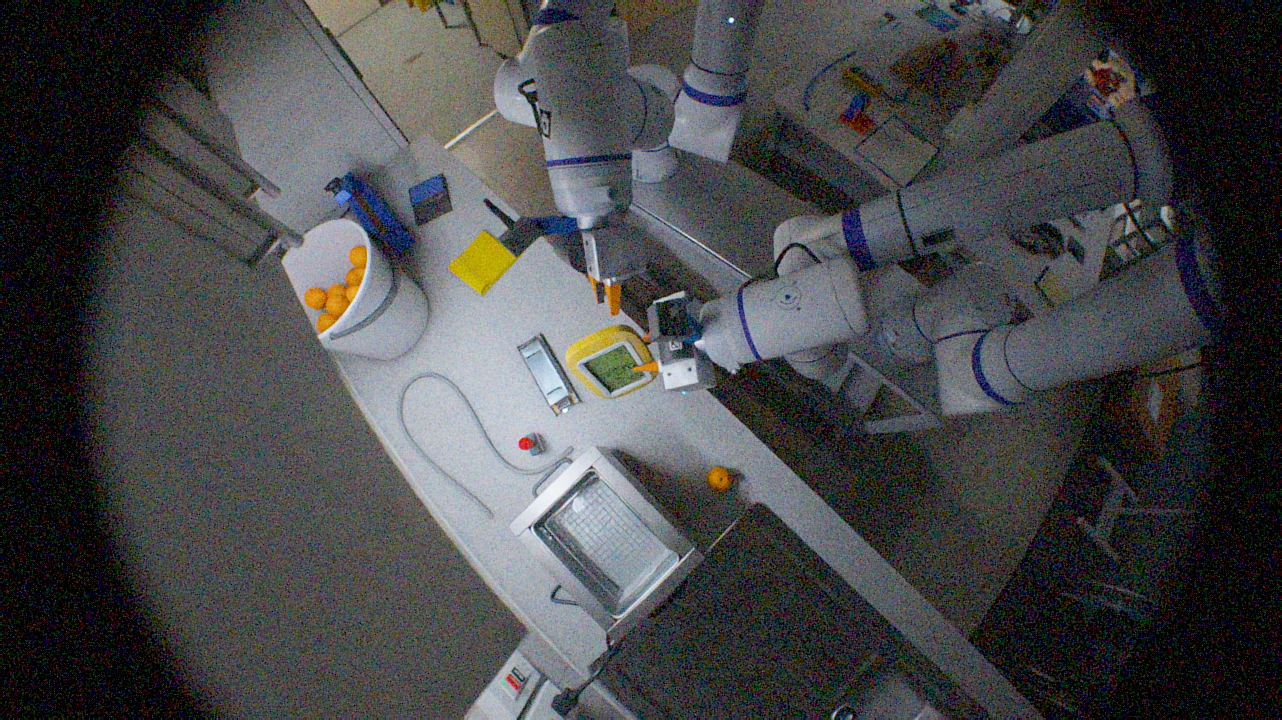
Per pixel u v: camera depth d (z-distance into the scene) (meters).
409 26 2.550
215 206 0.204
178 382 0.104
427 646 0.129
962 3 1.343
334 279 0.714
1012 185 0.306
